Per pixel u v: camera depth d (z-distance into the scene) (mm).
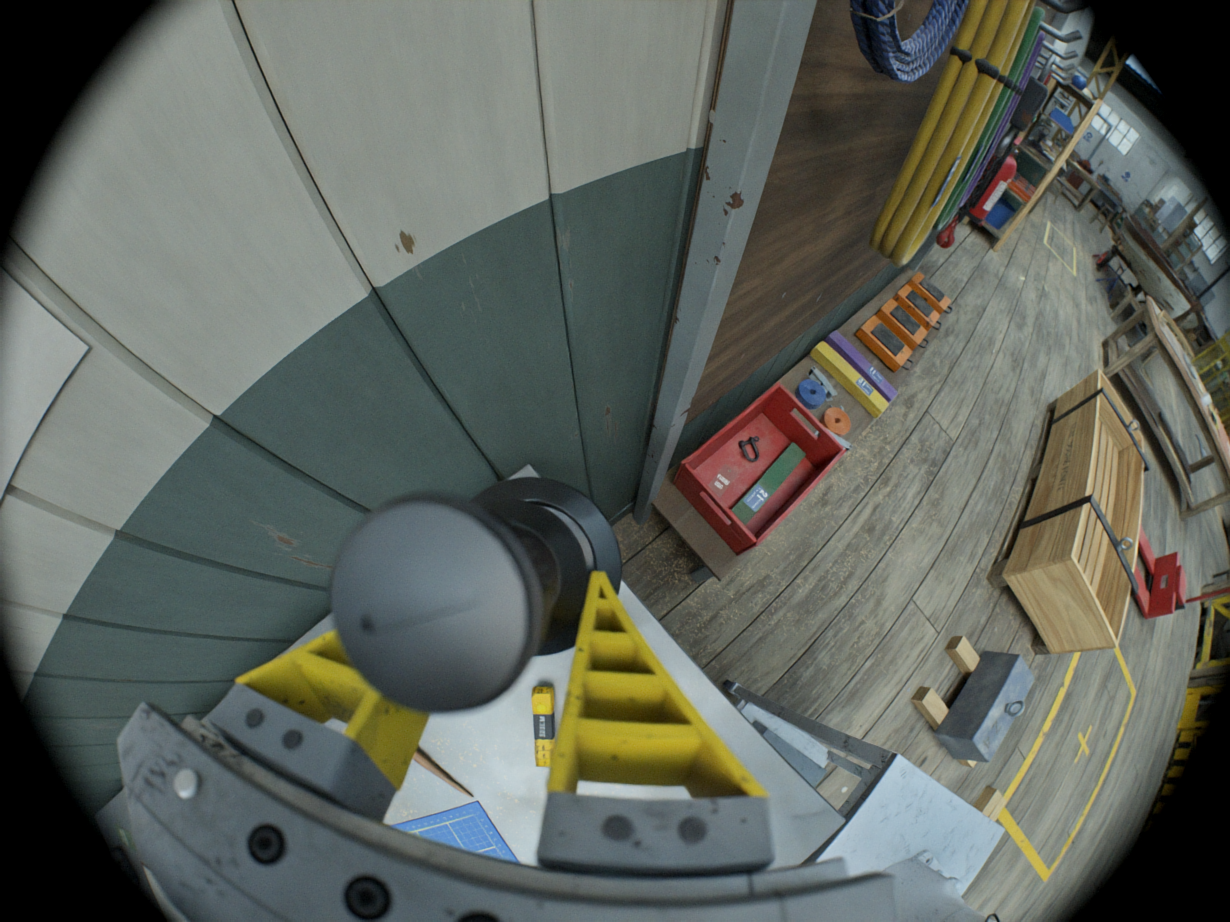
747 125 225
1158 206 2556
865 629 1228
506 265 277
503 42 137
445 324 280
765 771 368
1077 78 766
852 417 1268
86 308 72
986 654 1068
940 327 1415
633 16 156
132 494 144
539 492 136
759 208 390
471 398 371
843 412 1234
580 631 91
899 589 1282
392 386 287
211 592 258
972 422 1589
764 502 1085
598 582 110
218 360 158
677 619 1254
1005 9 128
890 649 1194
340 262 183
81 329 74
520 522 92
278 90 89
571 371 464
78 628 121
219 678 344
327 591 426
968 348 1791
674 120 251
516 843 326
